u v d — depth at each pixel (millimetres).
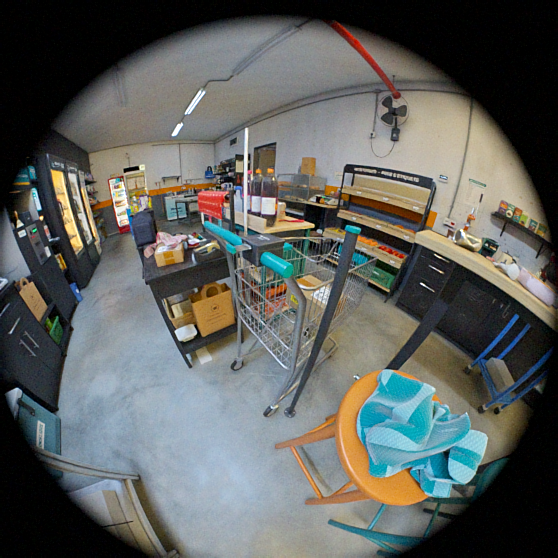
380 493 168
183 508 437
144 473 526
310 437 436
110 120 1548
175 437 733
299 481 611
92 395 778
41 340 666
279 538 370
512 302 279
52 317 968
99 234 3509
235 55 866
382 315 1710
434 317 550
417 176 1253
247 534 381
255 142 3329
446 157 1043
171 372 1071
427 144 1132
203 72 1109
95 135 1812
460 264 340
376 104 1264
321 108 1848
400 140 1347
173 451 668
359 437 257
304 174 2283
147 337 1291
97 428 624
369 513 428
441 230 1455
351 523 402
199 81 1300
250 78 1376
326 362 1237
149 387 948
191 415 858
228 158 4485
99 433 605
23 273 639
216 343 1327
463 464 112
